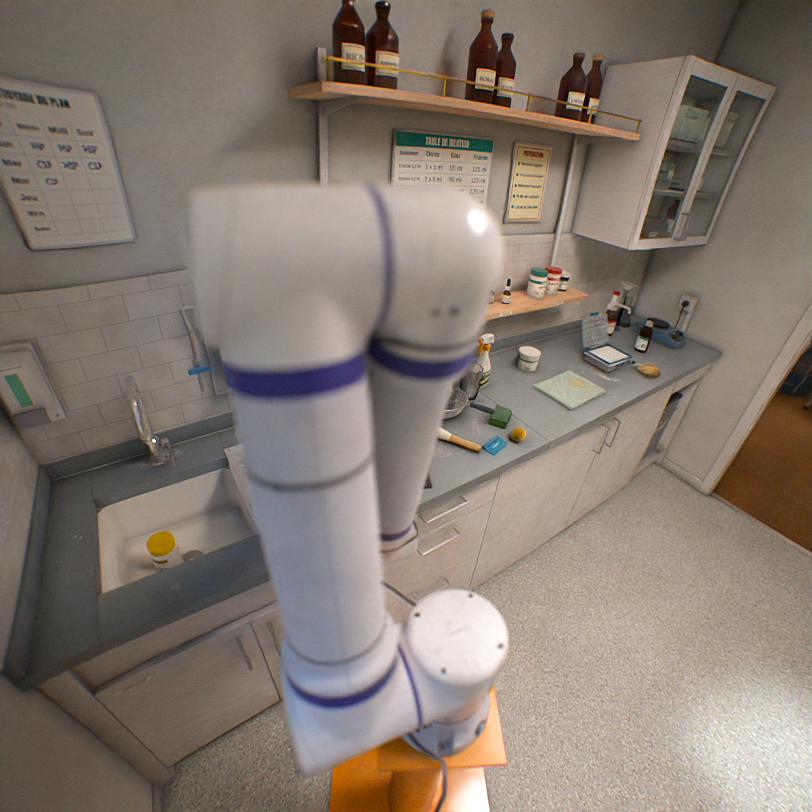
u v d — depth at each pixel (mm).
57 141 818
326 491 377
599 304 2367
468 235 347
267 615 1086
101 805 896
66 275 944
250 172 1069
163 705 1031
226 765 1285
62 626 800
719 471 2419
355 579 431
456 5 1130
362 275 322
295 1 928
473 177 1464
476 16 1177
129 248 995
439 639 589
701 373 2281
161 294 1085
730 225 2042
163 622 849
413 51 1132
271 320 313
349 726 498
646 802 1272
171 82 878
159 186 965
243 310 301
